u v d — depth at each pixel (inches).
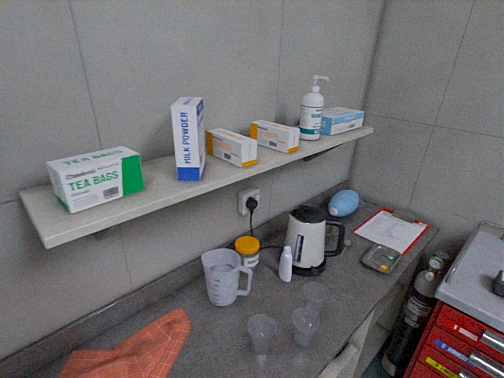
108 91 24.59
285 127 32.65
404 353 51.66
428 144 51.20
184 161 24.08
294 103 42.38
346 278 41.00
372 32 50.34
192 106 22.08
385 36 50.94
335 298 37.65
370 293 38.58
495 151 44.77
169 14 25.83
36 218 19.03
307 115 35.59
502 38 40.46
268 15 33.48
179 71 28.36
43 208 20.20
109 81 24.37
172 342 31.40
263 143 34.20
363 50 50.37
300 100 43.10
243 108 35.84
